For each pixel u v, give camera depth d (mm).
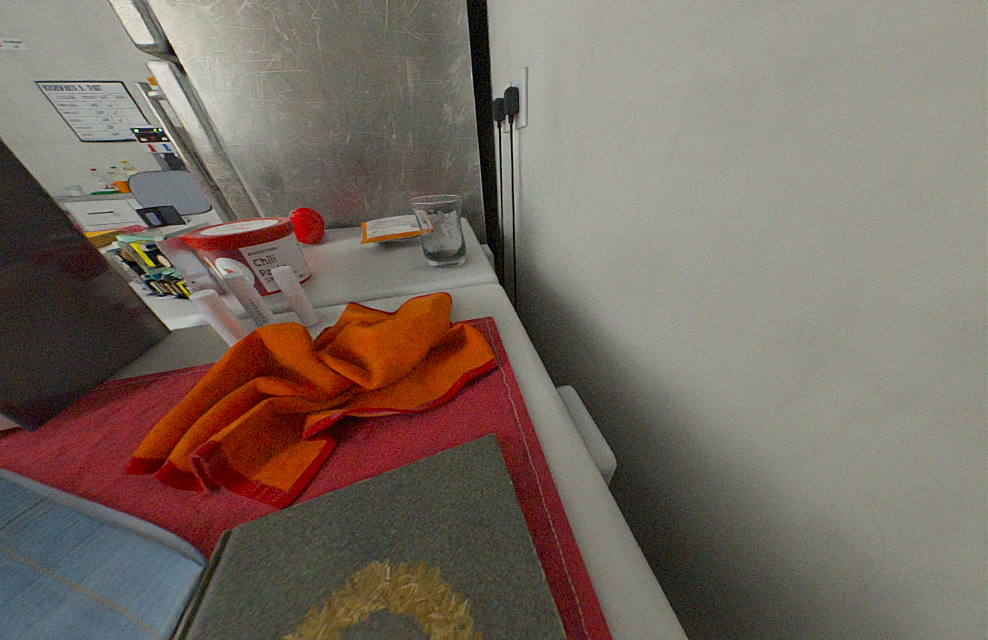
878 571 126
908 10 94
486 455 134
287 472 140
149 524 121
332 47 526
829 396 134
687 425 230
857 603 136
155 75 482
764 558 181
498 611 87
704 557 236
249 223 342
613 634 94
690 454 232
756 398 169
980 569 98
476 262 422
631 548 116
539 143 440
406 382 187
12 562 109
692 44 170
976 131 86
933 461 105
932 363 102
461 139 673
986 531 96
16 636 91
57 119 2188
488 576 95
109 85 2166
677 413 239
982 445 94
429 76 590
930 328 101
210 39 478
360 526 108
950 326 97
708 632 247
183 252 304
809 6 117
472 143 684
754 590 193
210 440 121
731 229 167
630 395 306
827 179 121
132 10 438
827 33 113
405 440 157
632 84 225
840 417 131
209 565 98
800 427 148
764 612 188
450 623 85
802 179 130
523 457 147
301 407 157
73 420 175
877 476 122
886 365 113
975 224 89
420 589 92
